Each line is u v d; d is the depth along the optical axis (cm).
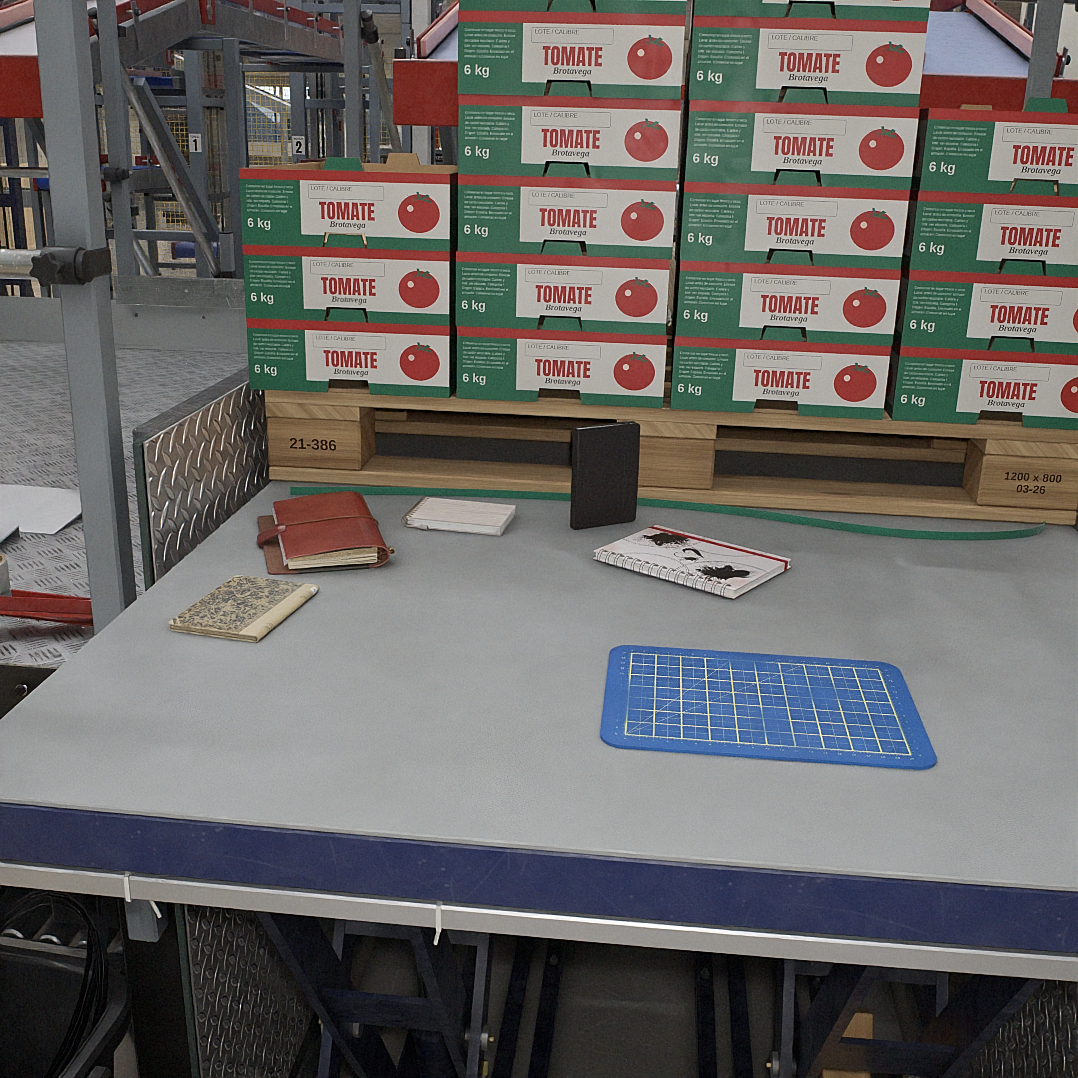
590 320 167.3
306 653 122.3
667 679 118.1
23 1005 168.1
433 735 106.6
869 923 89.9
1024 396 164.4
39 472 248.6
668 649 125.0
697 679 118.3
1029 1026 190.3
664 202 161.1
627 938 92.9
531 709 111.9
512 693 115.0
